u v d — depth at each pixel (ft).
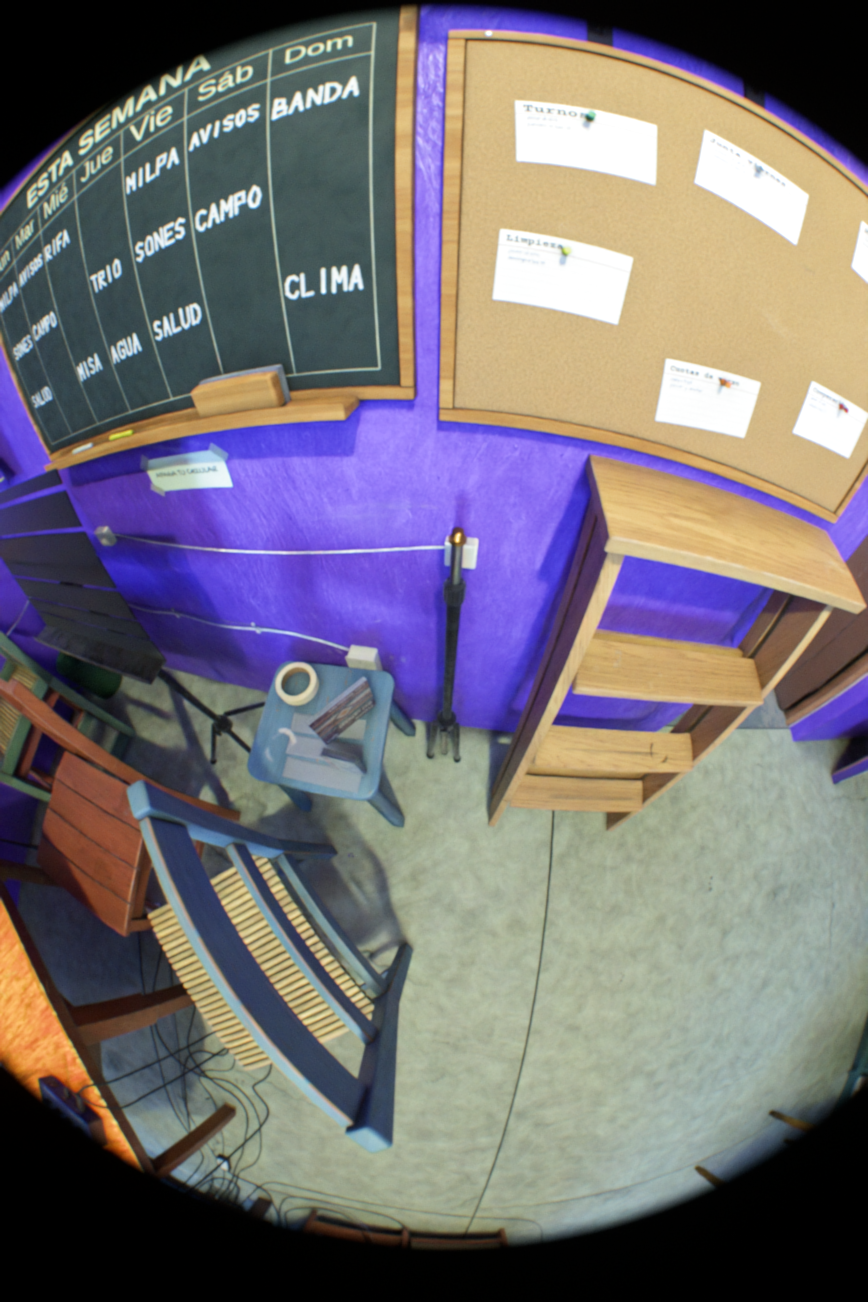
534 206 0.539
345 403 1.100
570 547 1.698
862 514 1.005
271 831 3.124
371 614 2.408
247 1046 0.964
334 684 2.592
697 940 2.306
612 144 0.284
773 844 2.806
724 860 2.823
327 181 0.478
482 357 1.001
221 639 3.109
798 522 1.168
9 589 2.386
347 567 2.050
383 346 0.998
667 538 1.020
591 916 2.664
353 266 0.752
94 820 1.711
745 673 1.607
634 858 2.994
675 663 1.648
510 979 2.313
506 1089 1.465
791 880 2.447
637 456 1.235
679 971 2.119
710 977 1.975
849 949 1.400
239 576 2.252
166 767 3.384
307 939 1.538
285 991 1.296
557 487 1.437
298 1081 0.359
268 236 0.624
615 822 3.054
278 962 1.423
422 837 3.203
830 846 2.549
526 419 1.156
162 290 0.703
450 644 1.904
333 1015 1.235
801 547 1.068
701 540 1.027
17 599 2.541
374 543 1.866
